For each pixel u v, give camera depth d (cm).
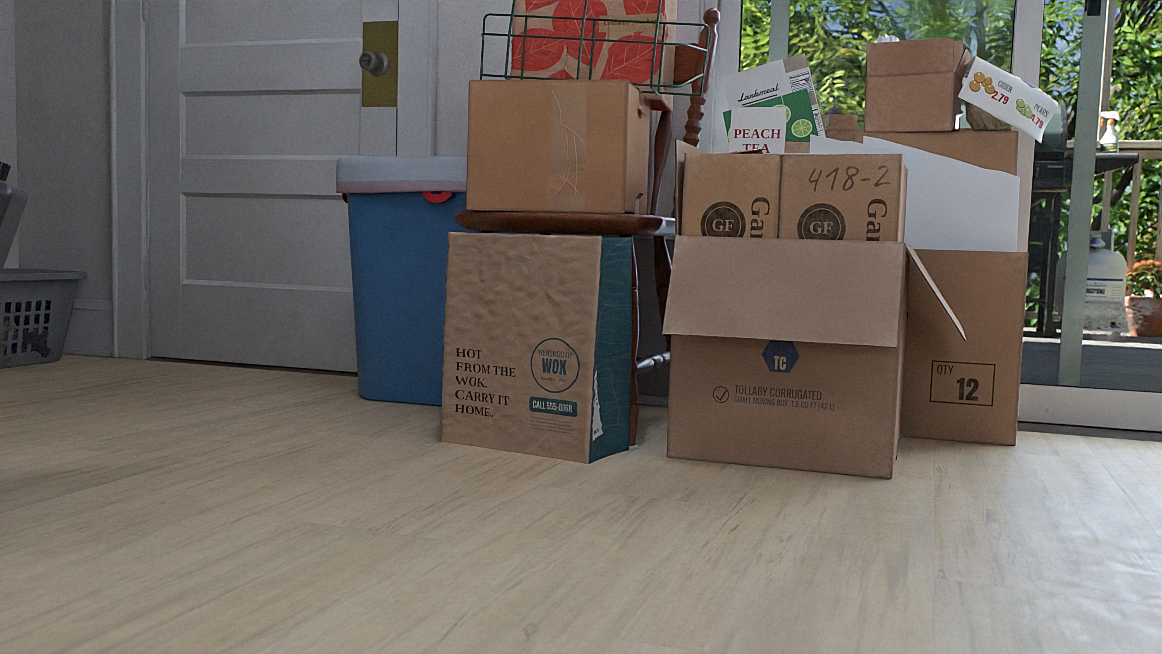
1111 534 150.2
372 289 245.6
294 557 128.3
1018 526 153.1
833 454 184.3
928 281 178.5
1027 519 157.2
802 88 245.9
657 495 165.2
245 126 299.3
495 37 271.6
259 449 190.7
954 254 216.7
